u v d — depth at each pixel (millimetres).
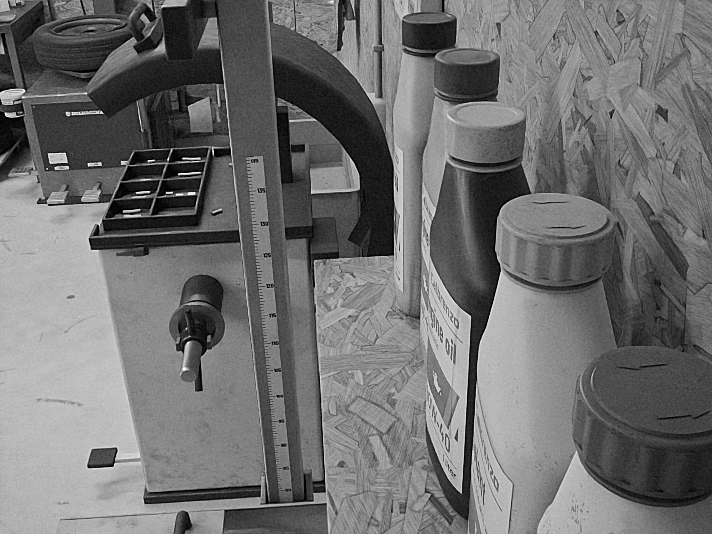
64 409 2841
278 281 1166
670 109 448
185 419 2309
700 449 216
